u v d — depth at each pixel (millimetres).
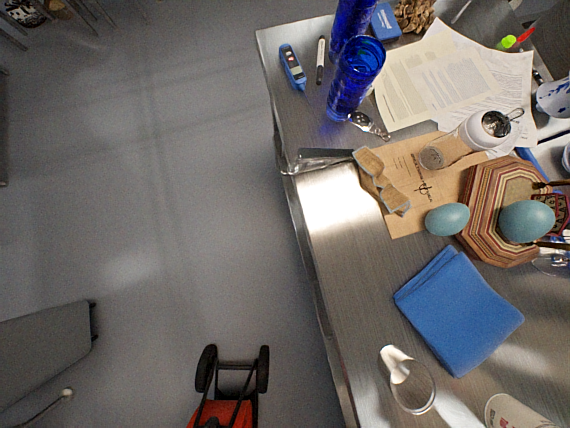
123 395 1083
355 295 359
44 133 1375
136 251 1227
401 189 392
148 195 1294
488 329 314
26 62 1483
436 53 456
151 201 1286
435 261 361
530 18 639
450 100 432
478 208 350
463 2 486
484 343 309
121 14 1569
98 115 1402
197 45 1515
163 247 1232
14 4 1497
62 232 1248
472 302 335
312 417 1066
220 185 1308
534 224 289
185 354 1121
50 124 1388
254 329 1146
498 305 326
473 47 459
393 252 374
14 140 1364
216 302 1173
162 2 1592
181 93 1436
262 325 1150
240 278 1199
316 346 1130
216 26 1549
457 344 315
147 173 1322
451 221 323
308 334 1142
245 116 1403
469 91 436
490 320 317
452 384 333
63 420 1061
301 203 392
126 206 1280
